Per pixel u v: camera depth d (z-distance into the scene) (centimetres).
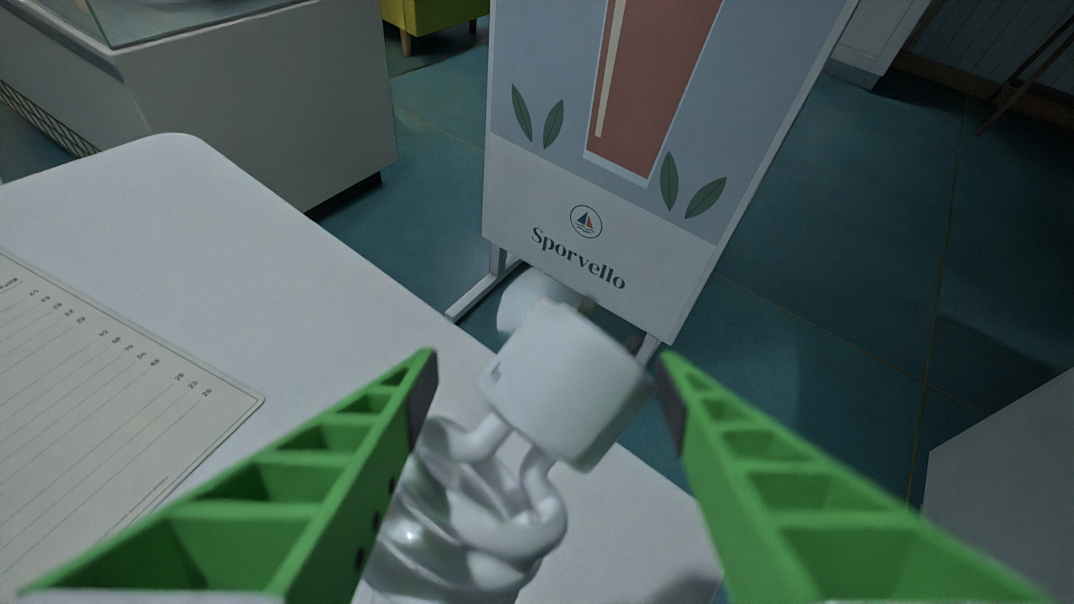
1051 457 84.0
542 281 150.2
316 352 39.5
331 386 37.8
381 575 12.6
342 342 40.4
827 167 218.6
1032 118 288.3
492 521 12.7
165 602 6.7
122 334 38.0
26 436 32.4
